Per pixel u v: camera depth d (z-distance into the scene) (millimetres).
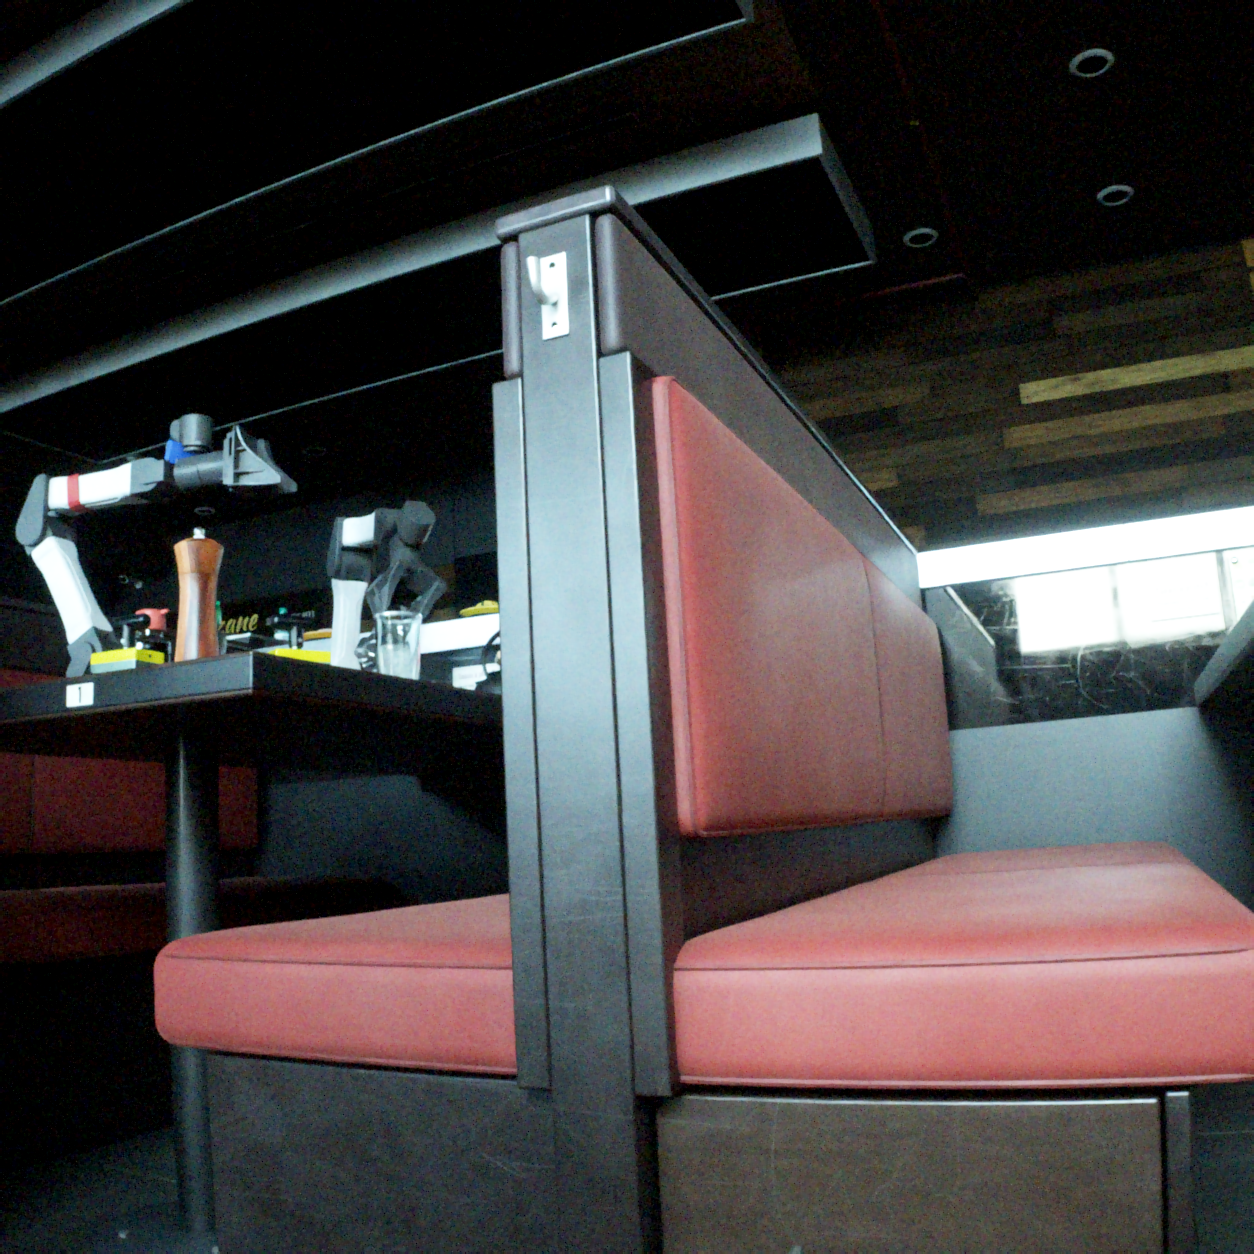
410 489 7921
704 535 934
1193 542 2039
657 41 3067
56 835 2290
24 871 2261
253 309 4670
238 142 3409
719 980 812
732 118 3896
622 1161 807
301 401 5584
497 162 3846
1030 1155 715
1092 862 1411
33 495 1859
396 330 4861
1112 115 3885
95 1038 1924
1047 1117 714
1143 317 4937
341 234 4546
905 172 4297
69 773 2339
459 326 4862
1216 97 3734
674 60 3561
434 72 3151
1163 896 846
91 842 2377
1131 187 4386
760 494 1097
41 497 1853
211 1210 1431
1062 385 5067
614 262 921
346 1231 934
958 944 758
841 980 775
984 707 2189
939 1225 733
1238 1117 1658
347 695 1292
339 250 4705
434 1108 914
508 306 957
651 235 998
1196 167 4214
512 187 4285
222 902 2180
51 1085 1819
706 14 2957
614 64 3155
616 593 873
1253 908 1924
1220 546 2016
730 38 3456
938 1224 733
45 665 2357
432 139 3934
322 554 8184
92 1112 1886
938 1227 733
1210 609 2020
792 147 3697
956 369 5298
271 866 2891
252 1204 981
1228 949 671
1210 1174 1414
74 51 2913
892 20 3393
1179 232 4751
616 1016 825
